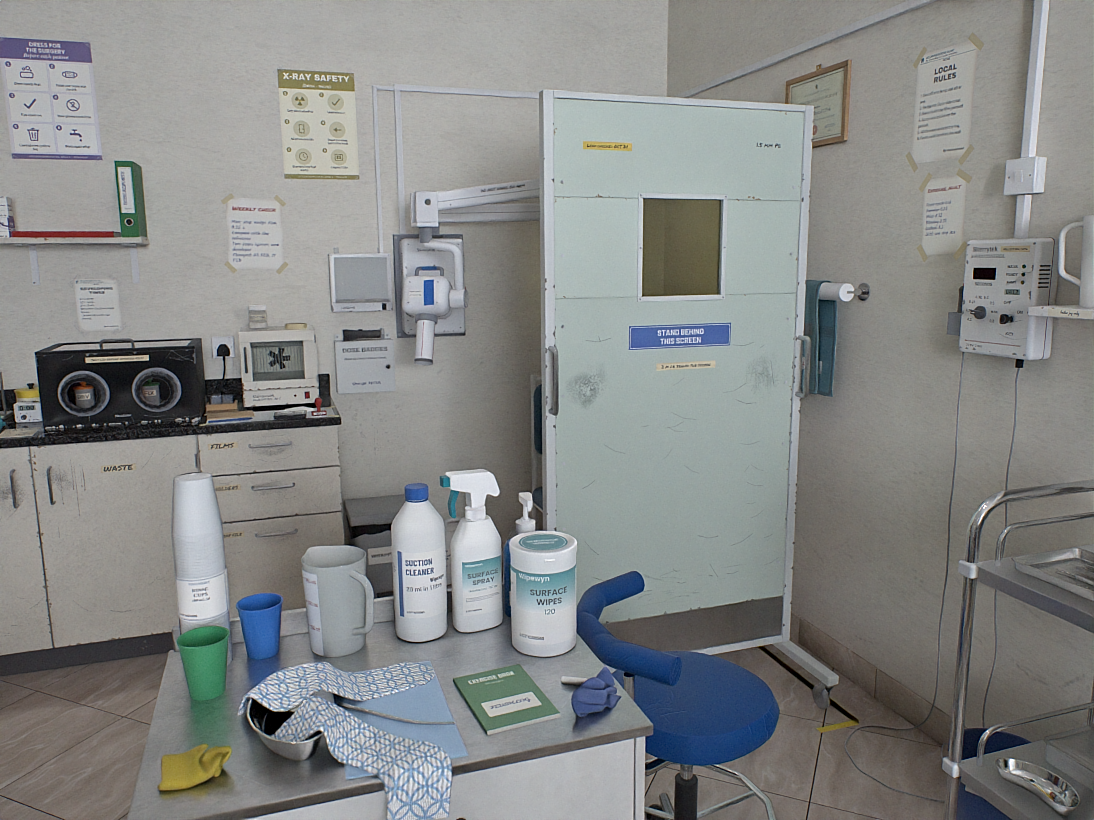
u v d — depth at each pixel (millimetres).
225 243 3275
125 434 2762
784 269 2531
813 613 2957
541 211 2274
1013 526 1627
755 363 2552
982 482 2208
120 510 2818
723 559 2631
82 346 3094
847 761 2322
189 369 2928
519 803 1050
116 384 2860
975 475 2228
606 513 2470
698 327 2468
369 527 3314
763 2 3014
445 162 3499
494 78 3508
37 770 2311
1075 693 1983
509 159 3585
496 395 3738
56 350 3017
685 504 2553
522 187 3204
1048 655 2048
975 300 2097
